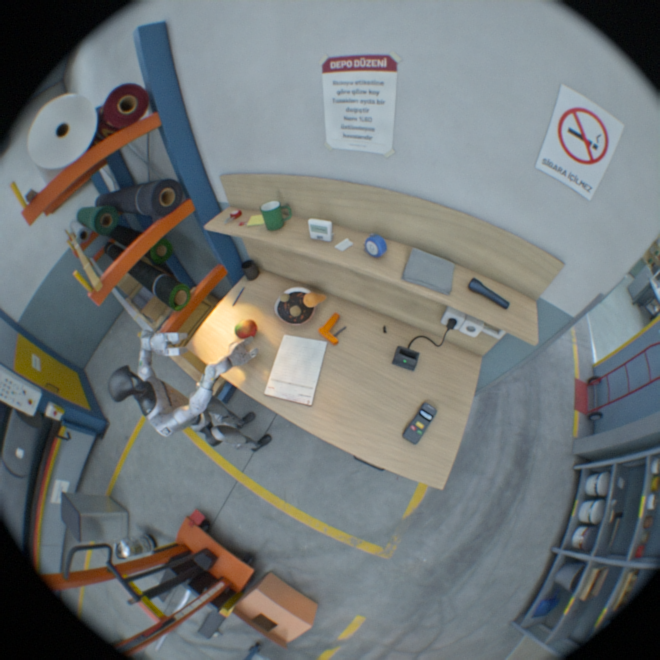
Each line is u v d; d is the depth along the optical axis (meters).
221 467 1.466
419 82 0.301
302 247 0.727
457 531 1.165
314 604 0.844
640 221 0.197
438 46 0.200
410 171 0.525
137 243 0.668
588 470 1.062
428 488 1.386
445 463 0.746
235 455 1.529
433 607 0.784
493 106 0.271
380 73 0.311
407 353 0.964
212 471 1.440
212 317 1.129
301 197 0.748
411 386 0.922
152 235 0.724
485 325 0.822
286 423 1.685
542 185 0.352
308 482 1.444
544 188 0.354
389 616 0.777
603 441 0.983
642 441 0.590
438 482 0.708
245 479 1.431
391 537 1.196
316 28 0.220
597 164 0.207
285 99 0.443
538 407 1.625
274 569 1.033
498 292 0.619
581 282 0.456
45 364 0.986
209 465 1.464
